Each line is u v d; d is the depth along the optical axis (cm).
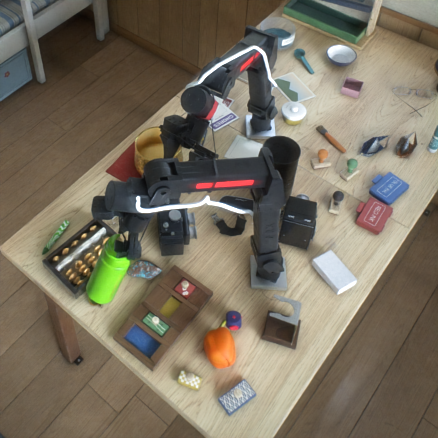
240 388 139.9
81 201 180.7
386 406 206.3
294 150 169.3
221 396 138.9
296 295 156.6
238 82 214.0
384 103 203.6
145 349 148.0
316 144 192.2
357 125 197.1
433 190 177.8
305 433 201.5
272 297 156.6
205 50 310.4
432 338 221.9
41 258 167.7
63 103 317.2
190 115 145.9
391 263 243.8
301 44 227.0
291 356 145.7
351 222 171.4
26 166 288.2
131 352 147.0
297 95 207.7
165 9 314.1
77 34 357.6
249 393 139.1
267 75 171.2
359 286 157.6
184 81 324.9
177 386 142.0
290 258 164.2
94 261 163.1
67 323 202.8
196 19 302.0
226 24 289.4
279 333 147.2
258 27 235.3
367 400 207.9
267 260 149.4
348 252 164.7
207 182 124.7
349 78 209.3
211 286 159.5
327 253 161.9
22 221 266.2
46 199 274.0
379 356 218.2
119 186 125.7
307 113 201.9
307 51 224.1
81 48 348.4
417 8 218.1
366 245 166.0
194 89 138.9
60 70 335.7
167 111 205.5
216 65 143.4
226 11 284.5
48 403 211.9
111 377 217.2
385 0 225.1
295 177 183.4
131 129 302.0
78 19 367.9
